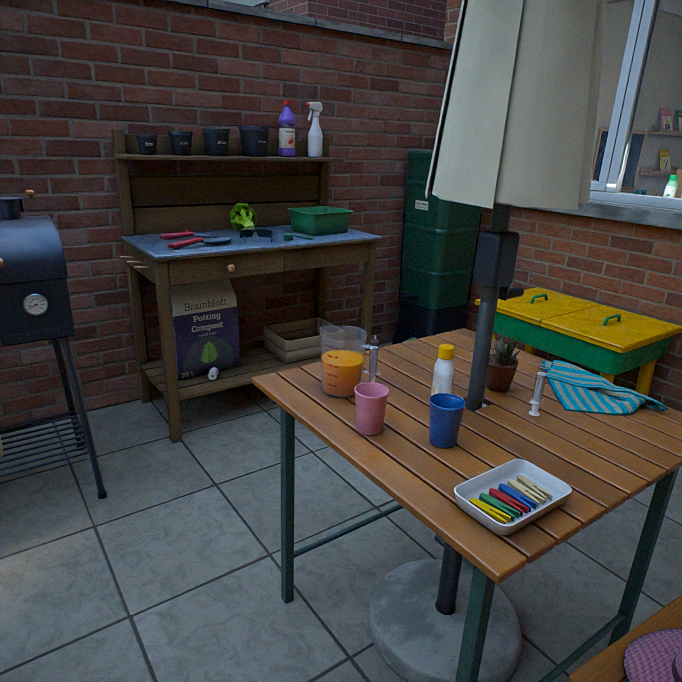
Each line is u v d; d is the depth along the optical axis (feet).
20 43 6.756
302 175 9.631
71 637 4.840
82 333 8.295
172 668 4.598
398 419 3.924
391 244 11.345
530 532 2.826
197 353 8.306
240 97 8.553
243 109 8.641
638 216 8.582
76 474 7.134
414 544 6.113
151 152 7.593
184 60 7.909
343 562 5.814
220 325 8.399
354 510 6.642
